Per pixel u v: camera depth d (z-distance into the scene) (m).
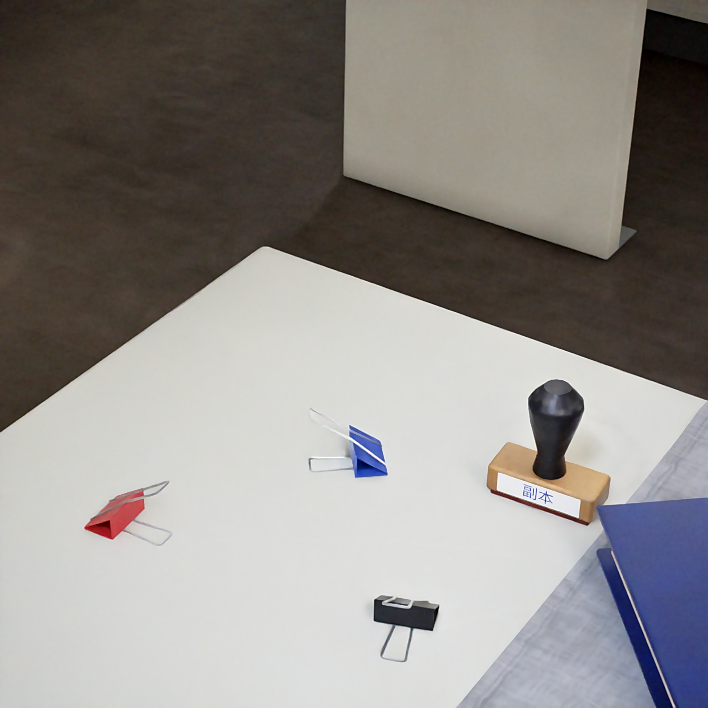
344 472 0.794
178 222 2.512
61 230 2.487
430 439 0.816
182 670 0.684
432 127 2.502
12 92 2.873
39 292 2.344
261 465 0.797
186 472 0.792
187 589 0.725
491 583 0.731
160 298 2.336
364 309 0.912
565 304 2.341
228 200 2.570
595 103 2.329
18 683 0.676
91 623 0.706
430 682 0.681
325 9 3.195
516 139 2.429
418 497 0.779
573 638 0.702
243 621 0.709
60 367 2.193
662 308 2.337
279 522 0.763
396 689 0.678
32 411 0.831
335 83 2.923
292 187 2.608
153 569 0.735
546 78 2.354
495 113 2.428
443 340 0.888
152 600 0.719
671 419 0.833
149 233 2.484
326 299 0.920
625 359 2.231
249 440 0.813
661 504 0.733
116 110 2.821
